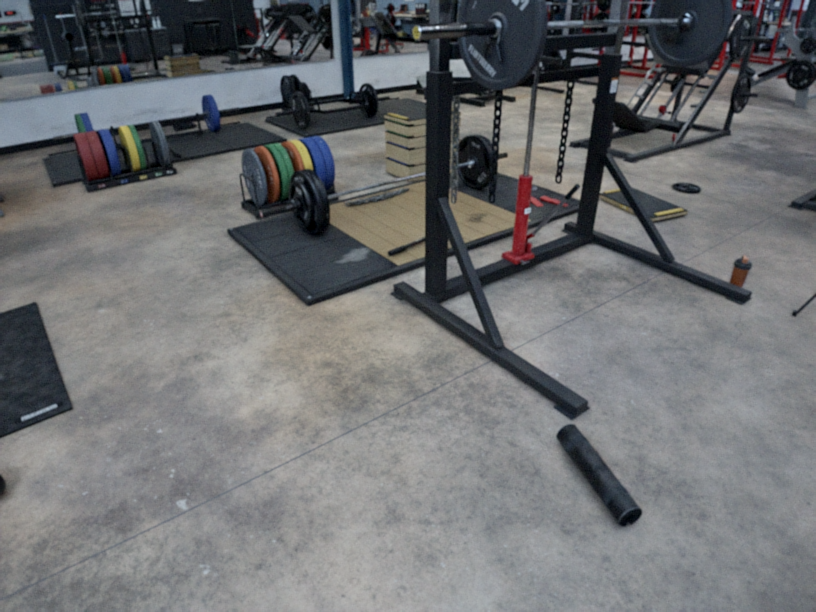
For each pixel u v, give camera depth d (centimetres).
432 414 221.2
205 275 332.7
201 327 281.1
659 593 151.9
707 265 333.4
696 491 183.4
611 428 211.7
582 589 154.2
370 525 175.4
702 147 583.7
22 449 205.4
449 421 217.4
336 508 181.4
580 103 808.9
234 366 251.5
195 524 176.0
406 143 466.0
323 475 194.1
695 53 267.0
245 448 206.0
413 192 448.1
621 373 241.7
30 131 628.5
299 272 325.5
